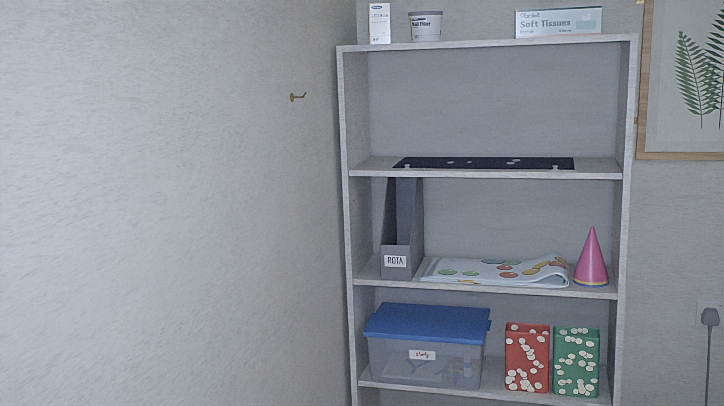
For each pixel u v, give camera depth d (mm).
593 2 2045
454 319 2218
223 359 1381
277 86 1615
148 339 1121
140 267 1094
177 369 1211
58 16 904
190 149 1235
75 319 949
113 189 1023
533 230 2210
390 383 2181
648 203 2130
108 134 1008
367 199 2277
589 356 2022
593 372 2028
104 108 998
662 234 2140
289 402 1739
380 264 2100
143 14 1087
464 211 2256
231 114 1388
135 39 1068
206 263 1302
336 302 2101
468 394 2117
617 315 1932
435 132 2223
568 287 1989
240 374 1459
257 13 1498
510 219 2222
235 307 1427
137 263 1086
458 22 2158
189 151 1232
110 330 1025
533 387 2089
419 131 2236
